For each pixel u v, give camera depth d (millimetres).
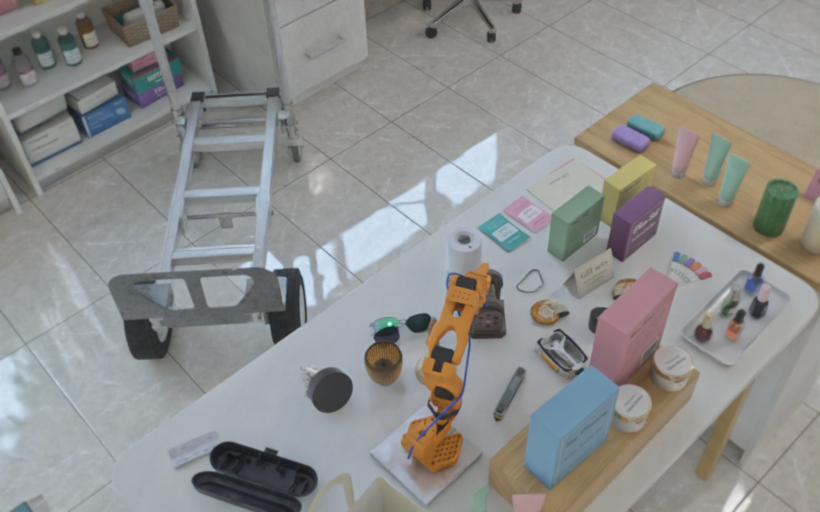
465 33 3800
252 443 1621
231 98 3100
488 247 1932
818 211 1834
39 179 3157
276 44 2840
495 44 3736
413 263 1908
